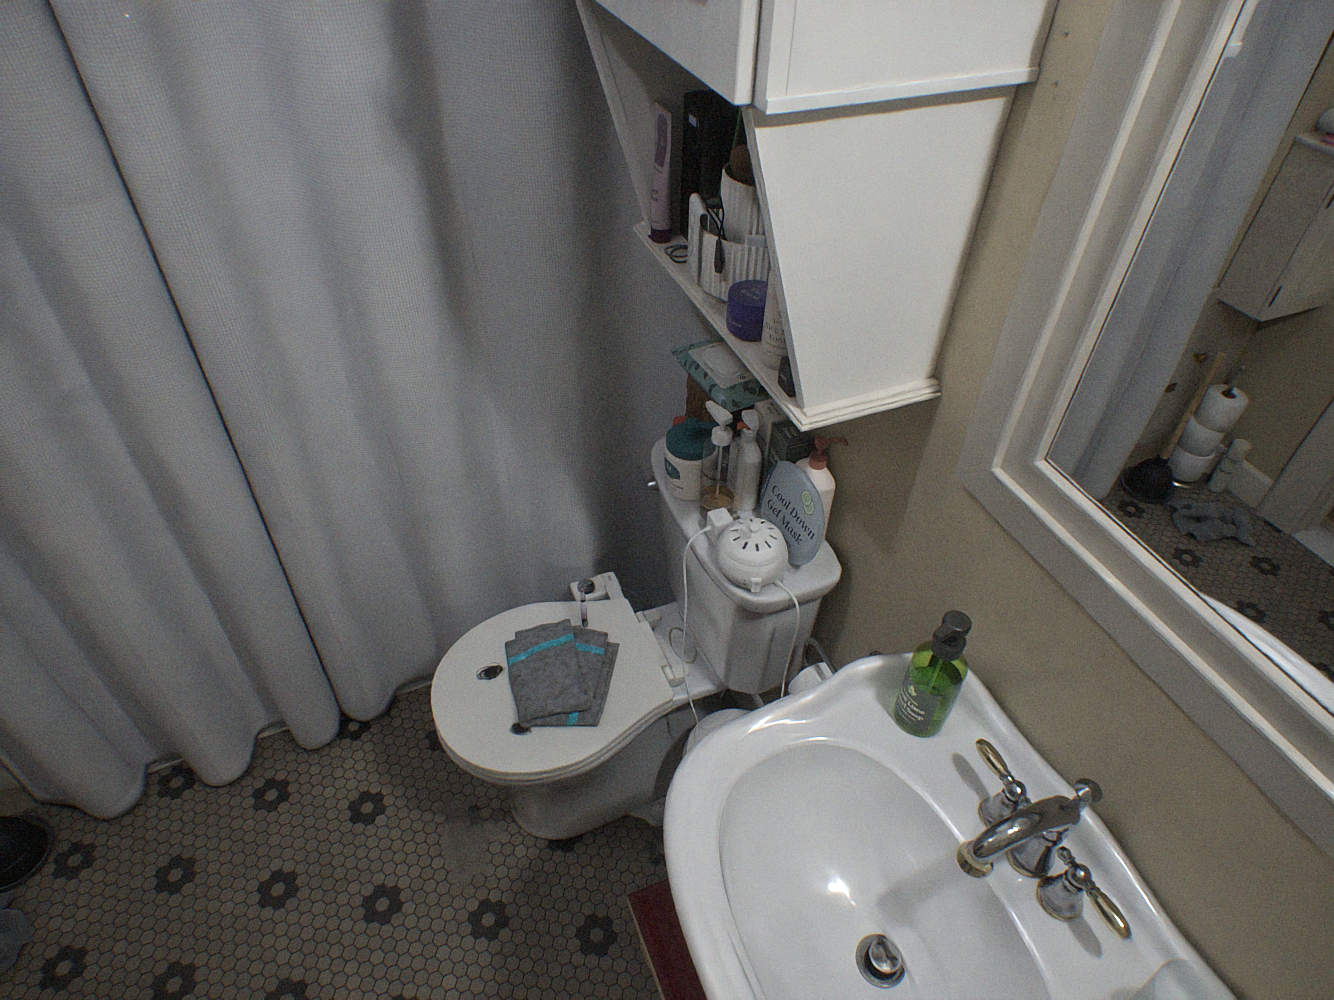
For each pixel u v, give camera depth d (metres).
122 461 1.405
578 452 1.668
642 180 1.253
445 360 1.438
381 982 1.587
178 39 1.074
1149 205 0.690
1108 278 0.739
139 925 1.650
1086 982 0.862
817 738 1.060
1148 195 0.684
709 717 1.671
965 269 0.940
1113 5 0.669
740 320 1.074
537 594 1.984
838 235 0.839
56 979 1.578
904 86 0.732
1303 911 0.744
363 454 1.571
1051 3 0.741
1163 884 0.894
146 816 1.811
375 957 1.618
